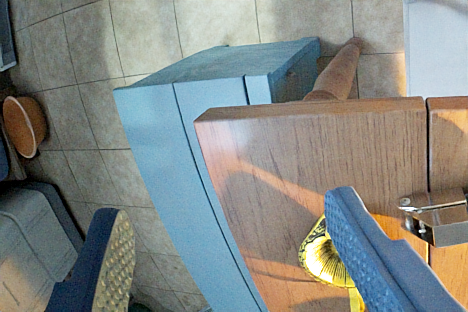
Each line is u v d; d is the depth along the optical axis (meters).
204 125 0.247
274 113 0.257
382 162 0.278
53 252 0.909
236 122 0.249
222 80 0.534
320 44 0.975
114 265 0.072
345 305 0.352
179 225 0.650
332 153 0.270
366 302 0.104
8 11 0.682
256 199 0.281
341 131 0.263
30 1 0.707
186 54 0.927
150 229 1.189
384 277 0.092
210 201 0.631
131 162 1.050
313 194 0.284
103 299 0.057
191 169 0.596
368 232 0.110
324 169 0.275
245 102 0.555
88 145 0.993
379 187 0.288
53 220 0.959
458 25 0.579
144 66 0.917
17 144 0.822
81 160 1.014
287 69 0.656
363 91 1.050
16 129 0.828
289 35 0.952
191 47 0.920
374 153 0.274
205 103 0.546
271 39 0.949
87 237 0.070
